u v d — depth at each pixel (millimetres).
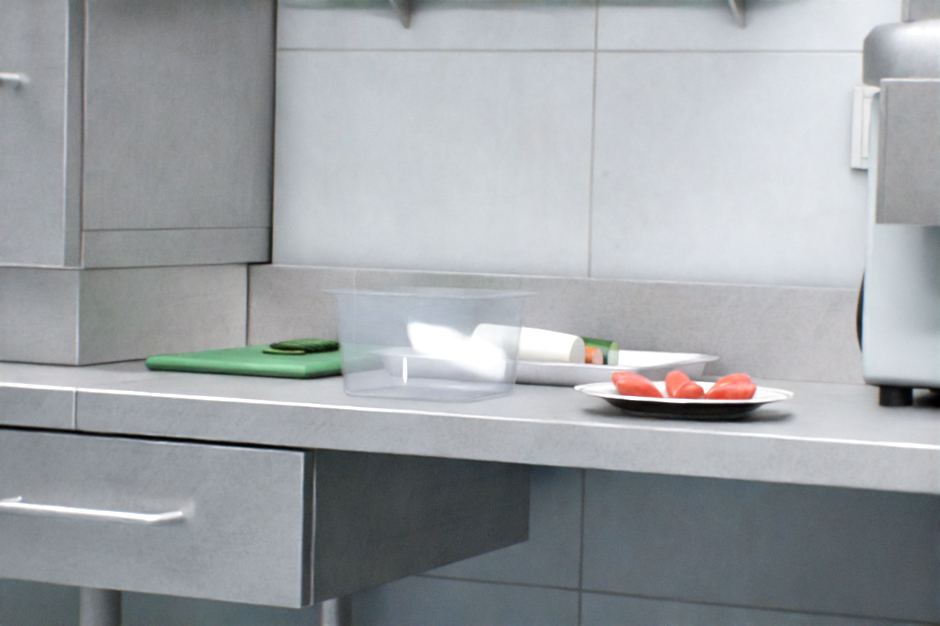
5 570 2523
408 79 2977
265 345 2911
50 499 2498
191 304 2936
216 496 2422
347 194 3016
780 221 2801
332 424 2359
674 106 2845
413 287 2964
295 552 2390
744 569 2836
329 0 3014
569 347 2656
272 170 3057
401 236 2990
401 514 2573
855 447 2157
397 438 2332
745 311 2801
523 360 2671
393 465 2551
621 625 2899
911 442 2150
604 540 2903
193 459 2430
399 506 2568
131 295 2819
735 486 2836
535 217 2920
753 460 2194
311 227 3038
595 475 2904
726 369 2813
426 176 2973
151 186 2813
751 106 2809
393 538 2559
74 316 2727
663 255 2859
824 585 2800
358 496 2484
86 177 2696
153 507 2450
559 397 2501
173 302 2900
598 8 2877
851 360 2755
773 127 2800
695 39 2832
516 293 2912
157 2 2806
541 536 2934
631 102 2866
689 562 2862
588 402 2454
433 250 2974
